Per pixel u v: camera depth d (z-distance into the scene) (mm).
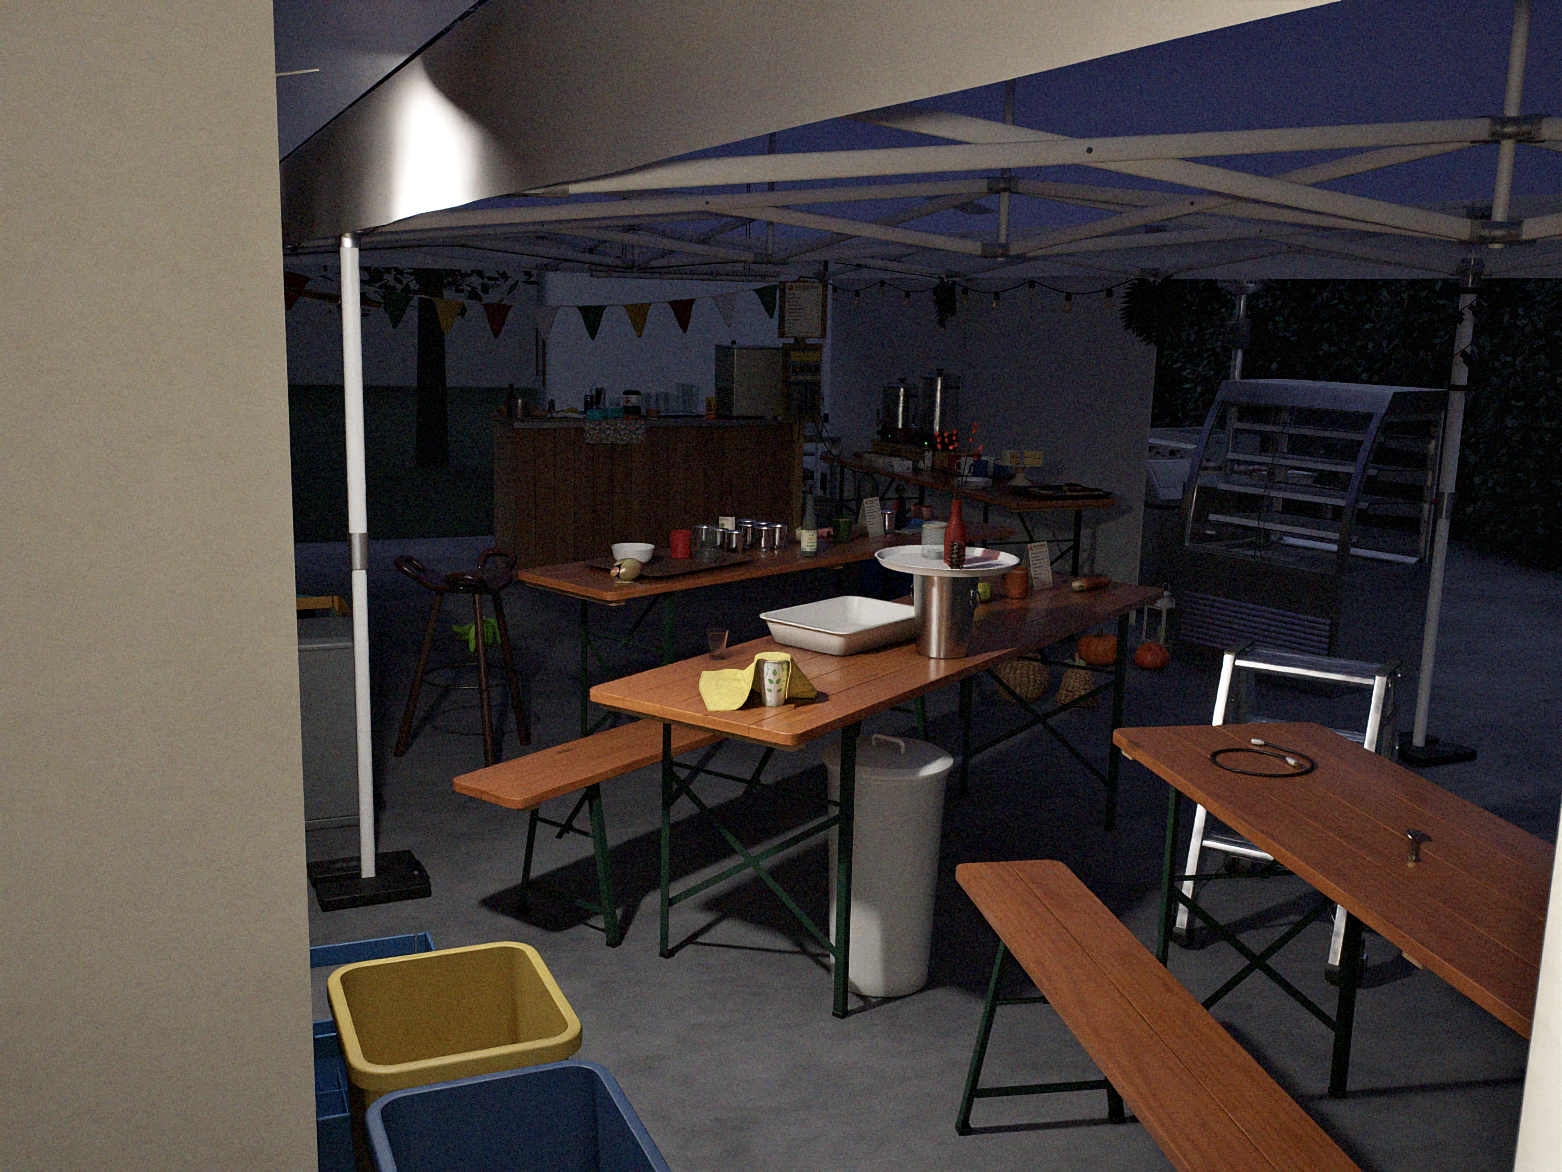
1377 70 4536
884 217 5406
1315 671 3962
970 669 3855
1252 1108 2325
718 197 4313
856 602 4322
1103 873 4537
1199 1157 2187
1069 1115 3177
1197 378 13147
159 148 1610
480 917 4107
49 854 1700
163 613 1700
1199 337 13220
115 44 1575
